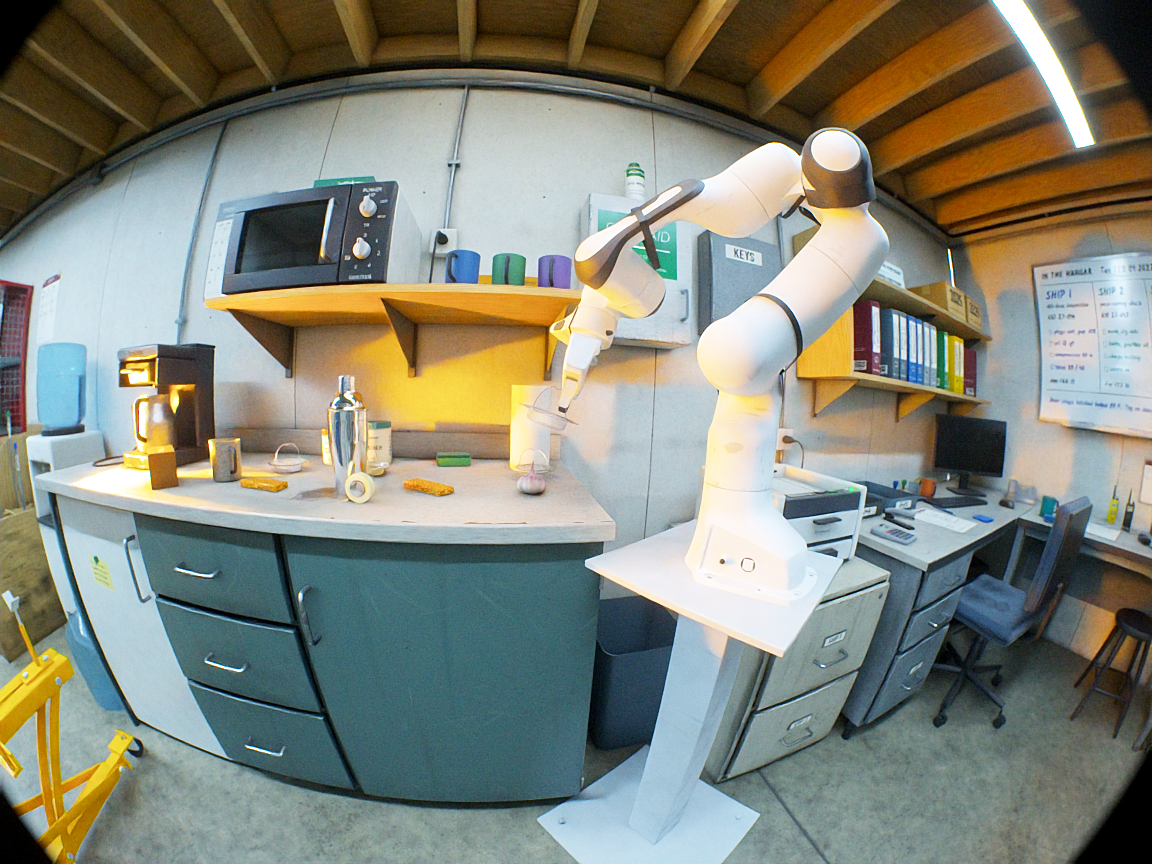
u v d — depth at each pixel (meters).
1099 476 0.607
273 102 0.848
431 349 1.123
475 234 1.103
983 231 1.224
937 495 1.337
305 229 0.845
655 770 0.613
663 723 0.606
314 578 0.561
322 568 0.562
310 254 0.959
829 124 1.117
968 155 0.876
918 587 0.730
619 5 0.806
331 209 0.656
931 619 0.753
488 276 1.018
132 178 0.744
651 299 0.617
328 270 0.706
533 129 1.085
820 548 0.865
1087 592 0.548
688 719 0.561
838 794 0.617
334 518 0.546
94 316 0.797
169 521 0.492
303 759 0.587
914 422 1.551
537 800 0.765
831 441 1.430
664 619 1.130
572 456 1.236
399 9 0.754
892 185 1.345
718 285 1.155
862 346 1.157
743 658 0.806
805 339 0.446
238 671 0.512
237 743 0.551
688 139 1.178
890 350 1.149
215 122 0.804
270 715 0.564
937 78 0.523
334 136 0.960
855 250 0.378
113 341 0.848
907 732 0.740
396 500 0.678
